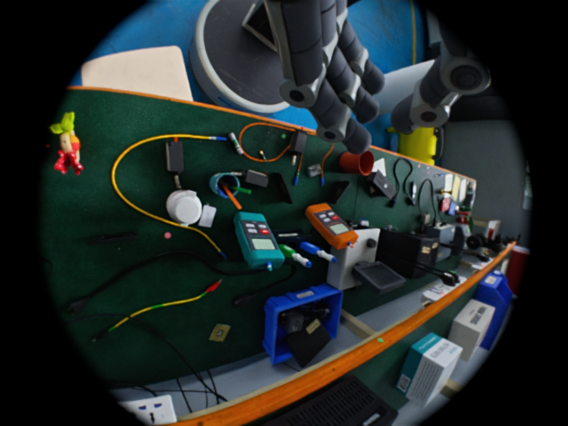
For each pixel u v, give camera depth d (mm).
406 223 1042
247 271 614
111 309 447
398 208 979
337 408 244
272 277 669
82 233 398
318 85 123
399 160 911
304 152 651
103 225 418
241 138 543
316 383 264
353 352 323
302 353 667
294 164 640
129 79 581
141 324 488
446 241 1131
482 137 2212
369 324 978
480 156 2249
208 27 815
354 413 236
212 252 555
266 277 657
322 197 721
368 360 326
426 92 125
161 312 510
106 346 448
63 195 368
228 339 624
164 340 513
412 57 1997
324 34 114
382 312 1083
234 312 619
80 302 399
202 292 559
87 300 410
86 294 415
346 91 151
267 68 985
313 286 761
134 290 469
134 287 469
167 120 449
